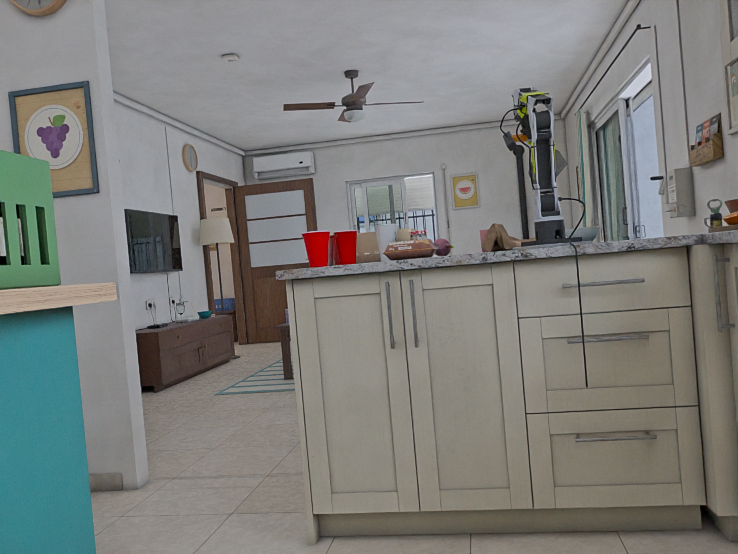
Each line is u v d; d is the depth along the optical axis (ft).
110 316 9.170
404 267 6.439
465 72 19.477
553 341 6.384
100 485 9.259
